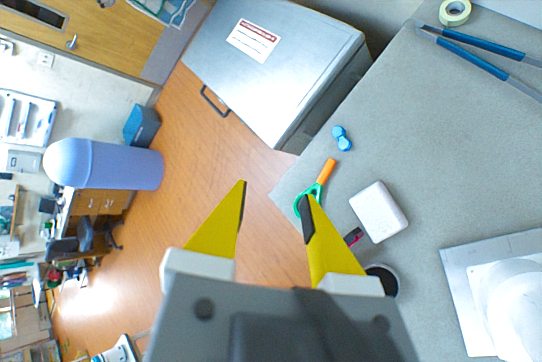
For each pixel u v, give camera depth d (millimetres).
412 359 59
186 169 2191
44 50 1628
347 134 492
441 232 376
